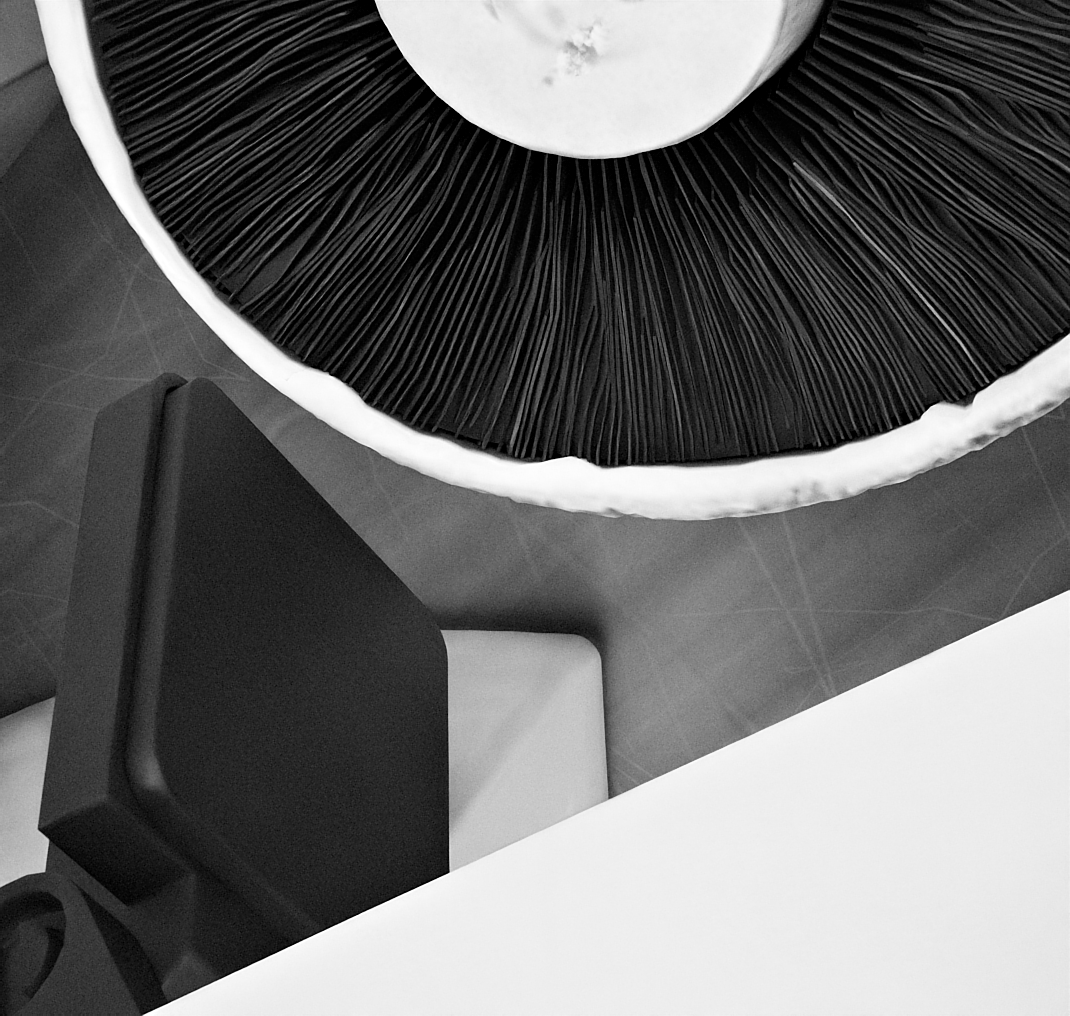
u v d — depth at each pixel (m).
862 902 0.098
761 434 0.229
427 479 0.272
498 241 0.231
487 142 0.227
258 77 0.232
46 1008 0.146
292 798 0.166
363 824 0.172
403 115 0.230
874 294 0.222
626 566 0.269
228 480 0.177
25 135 0.264
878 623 0.264
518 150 0.227
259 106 0.232
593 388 0.232
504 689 0.255
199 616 0.166
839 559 0.262
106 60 0.231
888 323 0.224
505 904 0.108
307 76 0.231
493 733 0.246
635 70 0.207
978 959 0.093
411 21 0.211
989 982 0.092
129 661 0.160
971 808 0.098
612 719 0.277
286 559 0.180
